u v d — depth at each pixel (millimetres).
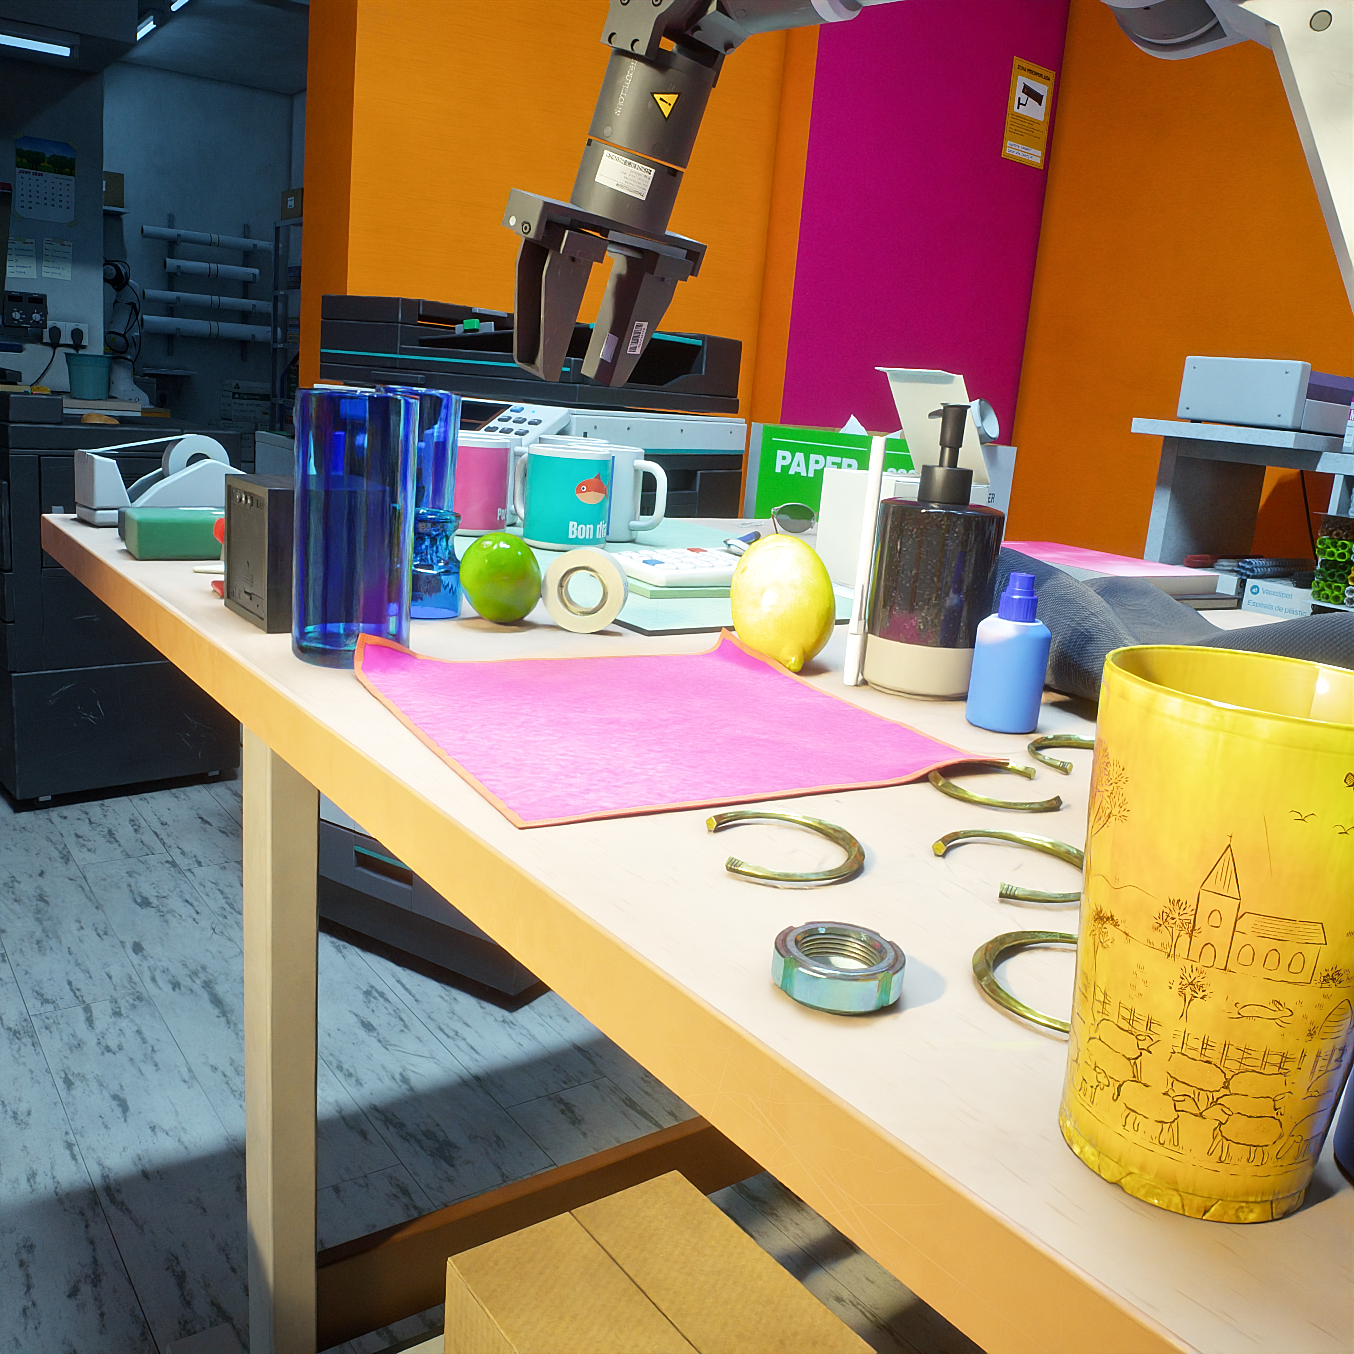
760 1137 315
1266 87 2881
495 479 1196
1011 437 3570
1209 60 2991
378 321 2159
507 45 2642
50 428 2662
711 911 392
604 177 647
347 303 2190
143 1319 1379
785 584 732
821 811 498
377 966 2277
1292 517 2917
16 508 2651
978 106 3175
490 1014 2143
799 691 697
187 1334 1364
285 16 6205
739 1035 320
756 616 734
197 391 8190
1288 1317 228
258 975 886
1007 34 3179
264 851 852
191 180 7846
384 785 501
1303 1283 238
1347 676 279
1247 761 229
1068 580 743
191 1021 2024
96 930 2305
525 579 789
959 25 3068
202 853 2713
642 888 405
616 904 391
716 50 655
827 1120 294
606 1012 373
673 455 2242
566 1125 1839
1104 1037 263
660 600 935
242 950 2286
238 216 8079
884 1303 1521
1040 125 3334
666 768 531
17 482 2640
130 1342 1343
